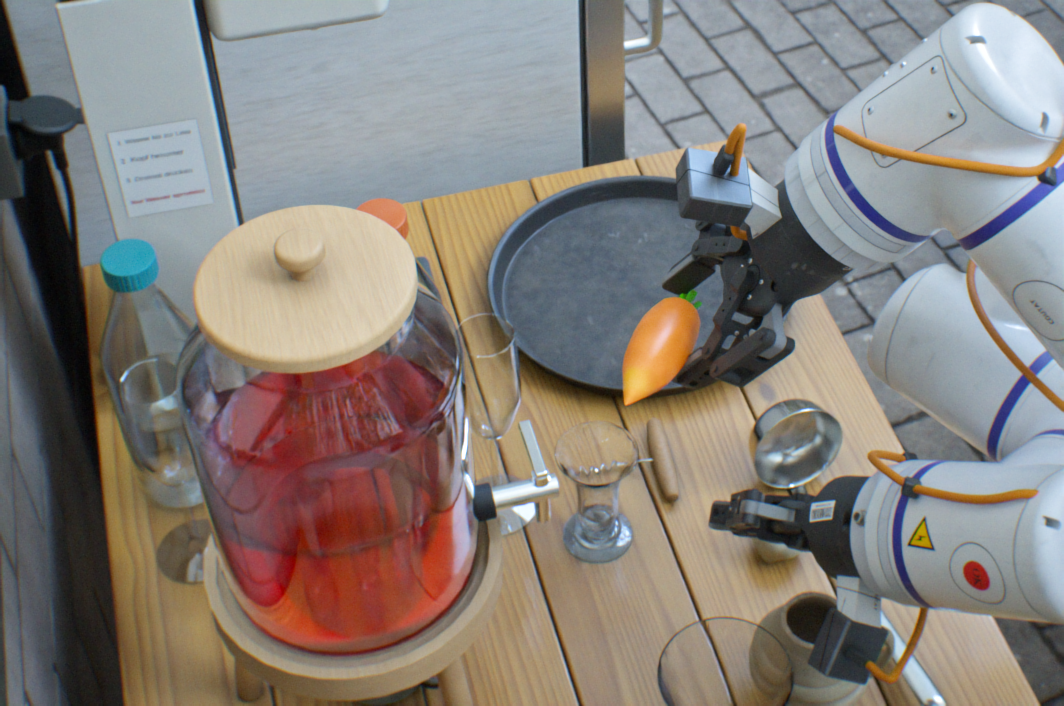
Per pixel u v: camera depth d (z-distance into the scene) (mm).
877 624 1207
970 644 1411
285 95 1752
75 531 1759
